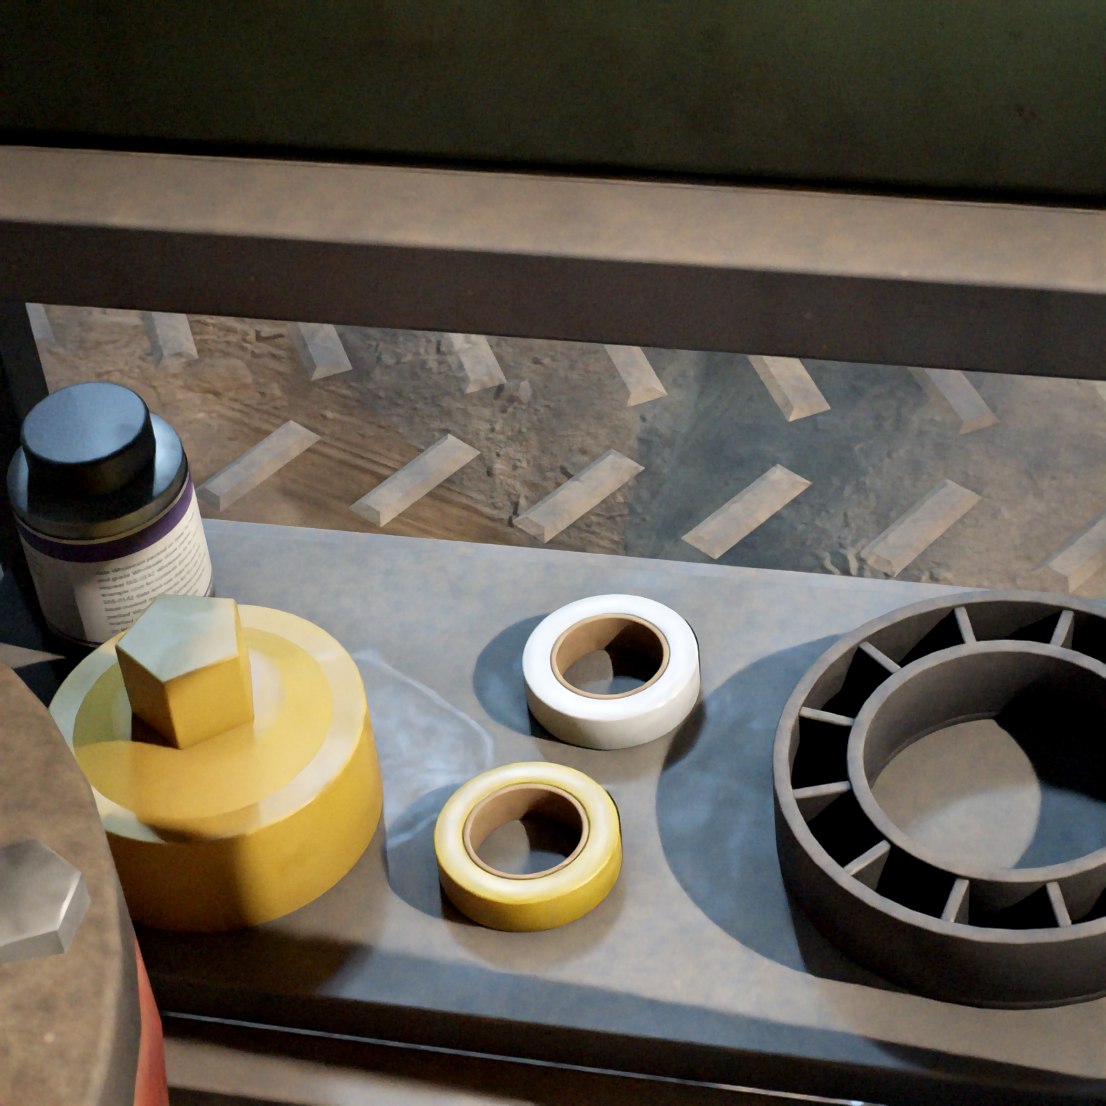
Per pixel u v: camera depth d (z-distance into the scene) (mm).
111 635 928
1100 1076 784
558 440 1306
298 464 1310
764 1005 812
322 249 600
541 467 1293
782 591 934
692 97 582
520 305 598
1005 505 1248
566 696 889
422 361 1357
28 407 970
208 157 622
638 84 583
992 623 886
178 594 928
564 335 601
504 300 598
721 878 848
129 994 537
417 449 1310
